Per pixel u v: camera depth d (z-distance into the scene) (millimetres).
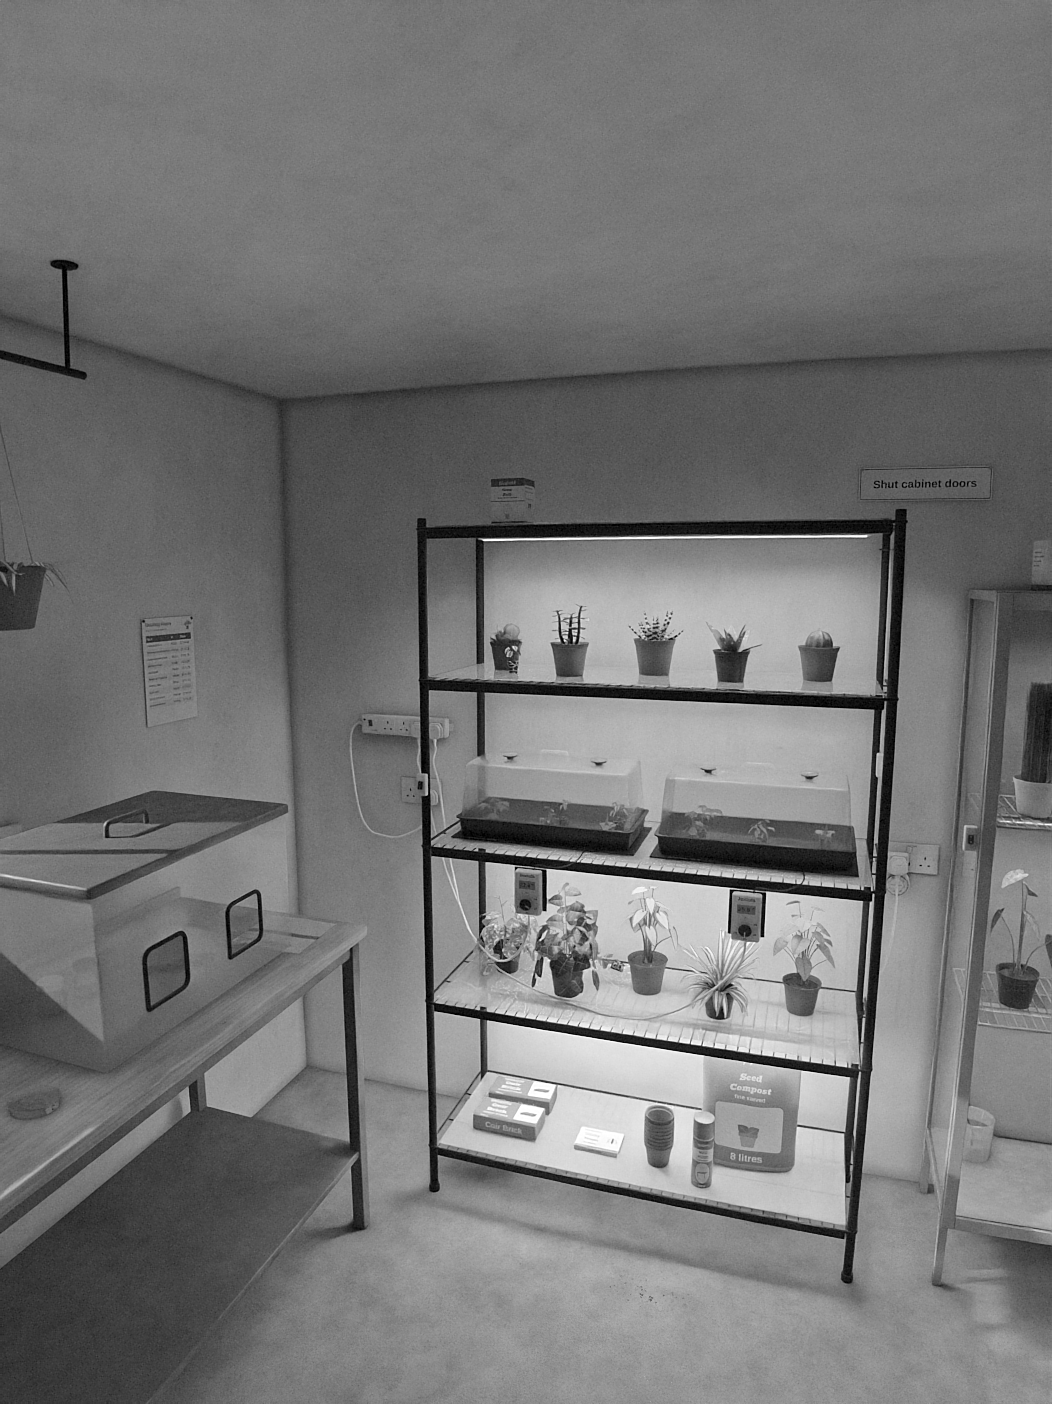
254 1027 1898
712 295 1831
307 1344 2013
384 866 3027
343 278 1722
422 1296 2168
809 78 999
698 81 1013
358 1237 2374
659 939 2741
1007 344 2159
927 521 2344
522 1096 2702
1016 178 1239
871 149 1171
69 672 2136
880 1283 2185
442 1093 3073
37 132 1103
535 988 2538
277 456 2924
